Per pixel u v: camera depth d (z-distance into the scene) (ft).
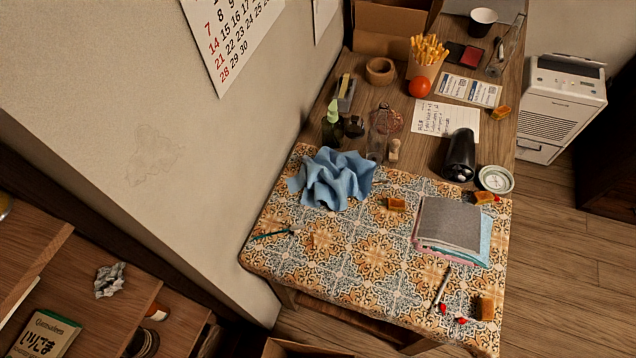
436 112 3.698
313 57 3.427
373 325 4.526
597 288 5.217
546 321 5.014
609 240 5.605
